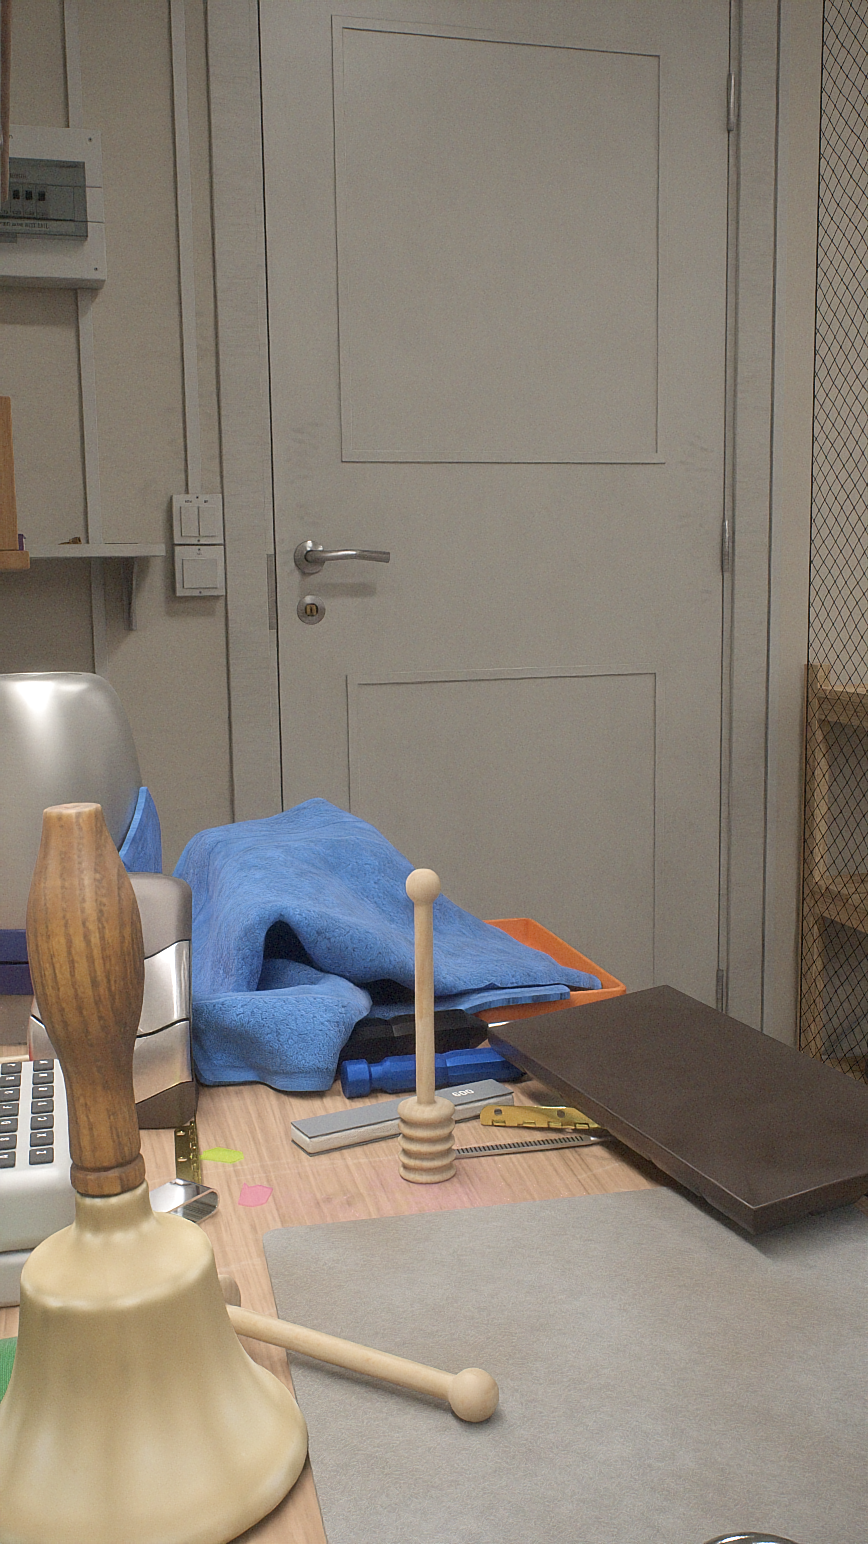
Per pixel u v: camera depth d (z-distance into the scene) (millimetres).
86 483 2215
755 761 2596
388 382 2336
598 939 2568
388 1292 422
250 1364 349
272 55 2222
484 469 2399
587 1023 587
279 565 2325
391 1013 656
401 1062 591
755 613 2558
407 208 2309
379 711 2402
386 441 2348
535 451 2420
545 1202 481
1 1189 418
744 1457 341
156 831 700
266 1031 592
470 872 2484
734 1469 337
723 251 2467
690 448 2497
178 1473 317
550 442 2425
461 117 2314
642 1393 369
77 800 655
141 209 2197
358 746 2396
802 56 2462
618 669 2508
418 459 2362
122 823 672
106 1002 319
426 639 2409
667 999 607
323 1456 344
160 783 2317
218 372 2256
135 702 2289
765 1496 327
